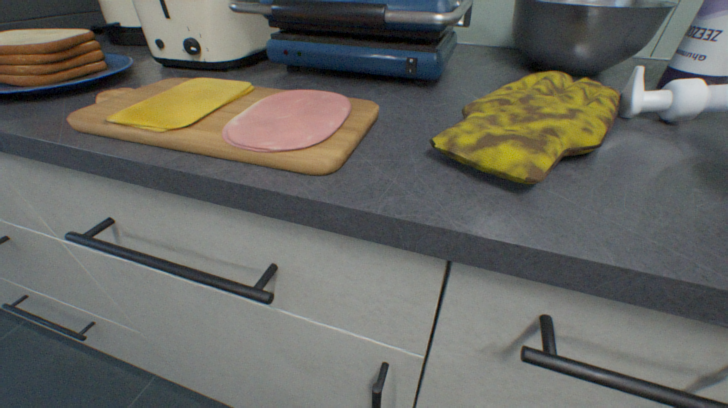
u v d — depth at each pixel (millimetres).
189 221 340
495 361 316
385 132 321
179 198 319
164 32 458
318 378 501
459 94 417
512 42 647
